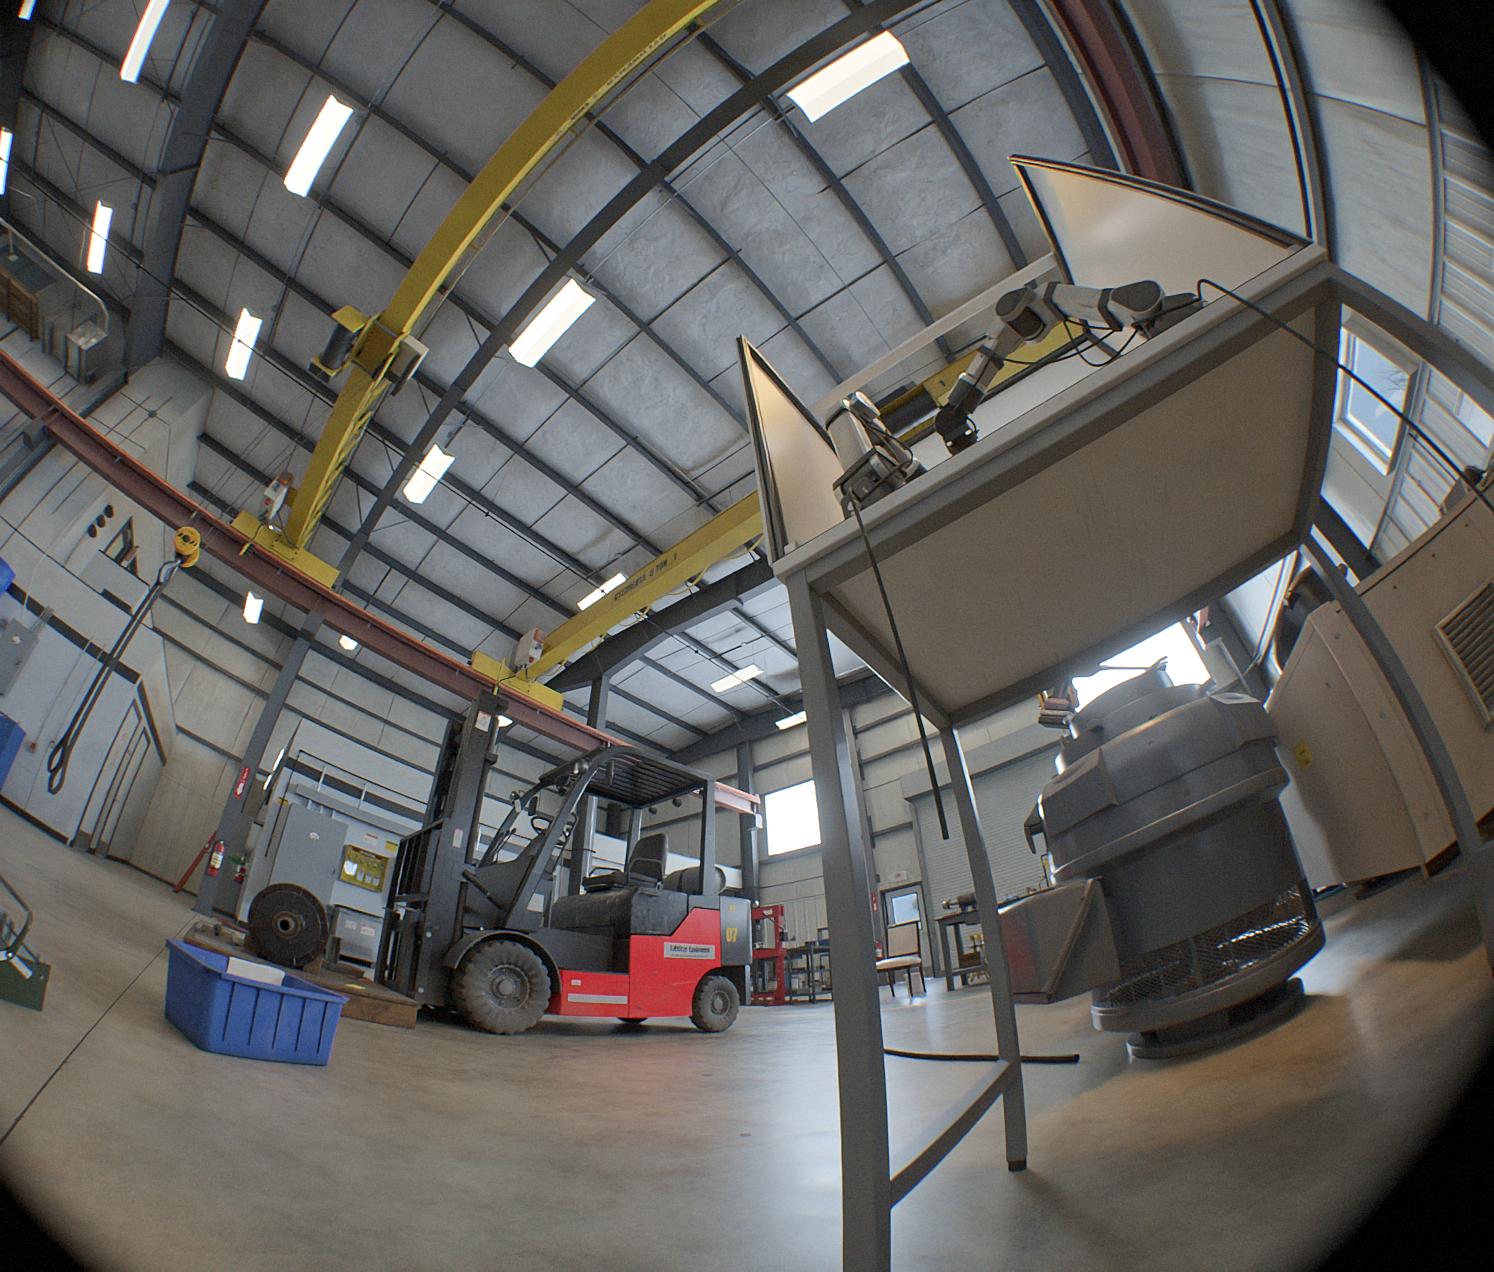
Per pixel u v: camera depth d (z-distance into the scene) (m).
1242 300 0.282
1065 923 0.831
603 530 9.574
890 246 5.209
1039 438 0.480
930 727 11.347
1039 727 8.942
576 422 7.699
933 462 1.375
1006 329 0.739
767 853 12.605
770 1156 0.658
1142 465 0.504
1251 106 1.228
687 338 6.521
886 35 2.680
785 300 5.985
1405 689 0.303
